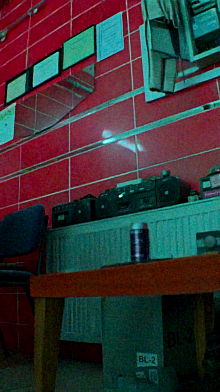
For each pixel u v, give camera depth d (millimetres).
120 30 2262
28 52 2915
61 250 2043
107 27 2347
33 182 2540
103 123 2213
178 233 1610
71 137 2373
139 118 2043
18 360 1983
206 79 1780
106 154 2152
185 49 1773
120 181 2050
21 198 2596
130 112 2093
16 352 2282
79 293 787
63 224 2068
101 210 1898
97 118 2253
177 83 1889
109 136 2163
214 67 1789
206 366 972
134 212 1775
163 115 1943
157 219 1684
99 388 1361
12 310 2456
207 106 1780
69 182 2310
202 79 1795
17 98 2848
